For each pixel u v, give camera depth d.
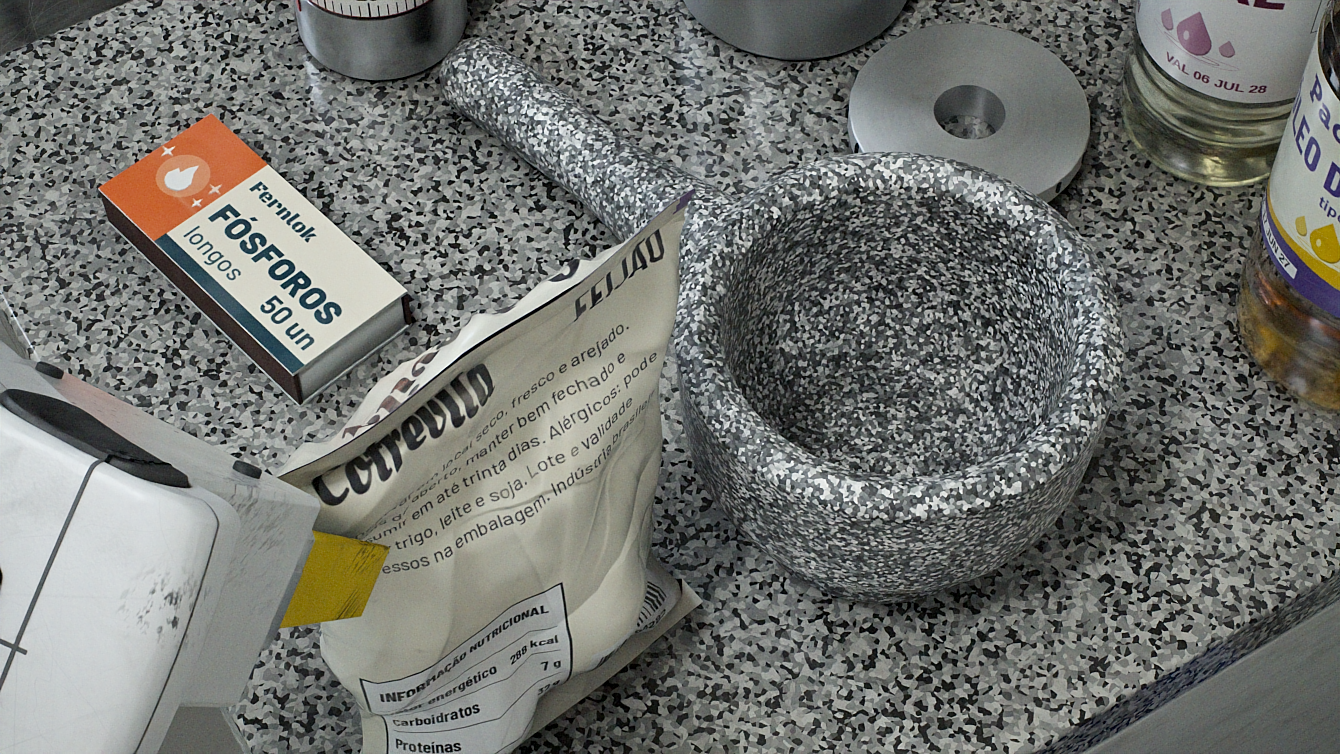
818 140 0.844
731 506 0.694
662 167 0.795
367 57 0.846
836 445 0.743
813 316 0.752
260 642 0.496
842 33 0.854
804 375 0.755
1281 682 0.806
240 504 0.470
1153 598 0.740
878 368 0.760
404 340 0.796
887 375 0.758
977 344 0.748
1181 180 0.834
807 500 0.656
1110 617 0.736
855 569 0.682
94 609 0.373
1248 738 0.837
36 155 0.841
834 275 0.746
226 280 0.785
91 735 0.373
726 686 0.723
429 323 0.799
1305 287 0.737
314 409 0.780
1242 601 0.739
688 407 0.685
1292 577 0.744
